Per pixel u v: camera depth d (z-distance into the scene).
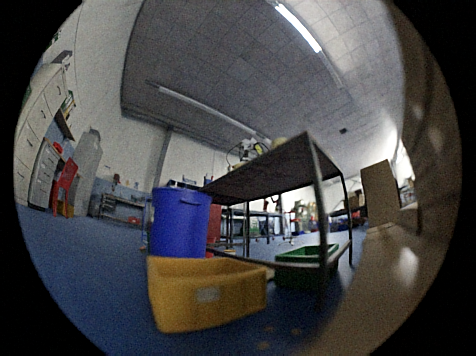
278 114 4.493
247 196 1.628
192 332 0.198
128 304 0.221
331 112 4.064
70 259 0.211
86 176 1.844
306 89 3.426
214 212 2.621
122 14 0.766
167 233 0.620
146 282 0.468
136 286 0.384
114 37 1.135
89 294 0.125
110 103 2.733
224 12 1.662
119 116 3.964
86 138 1.799
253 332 0.221
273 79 3.282
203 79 3.309
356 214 5.244
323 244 0.377
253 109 4.353
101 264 0.408
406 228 0.255
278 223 7.795
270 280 0.693
